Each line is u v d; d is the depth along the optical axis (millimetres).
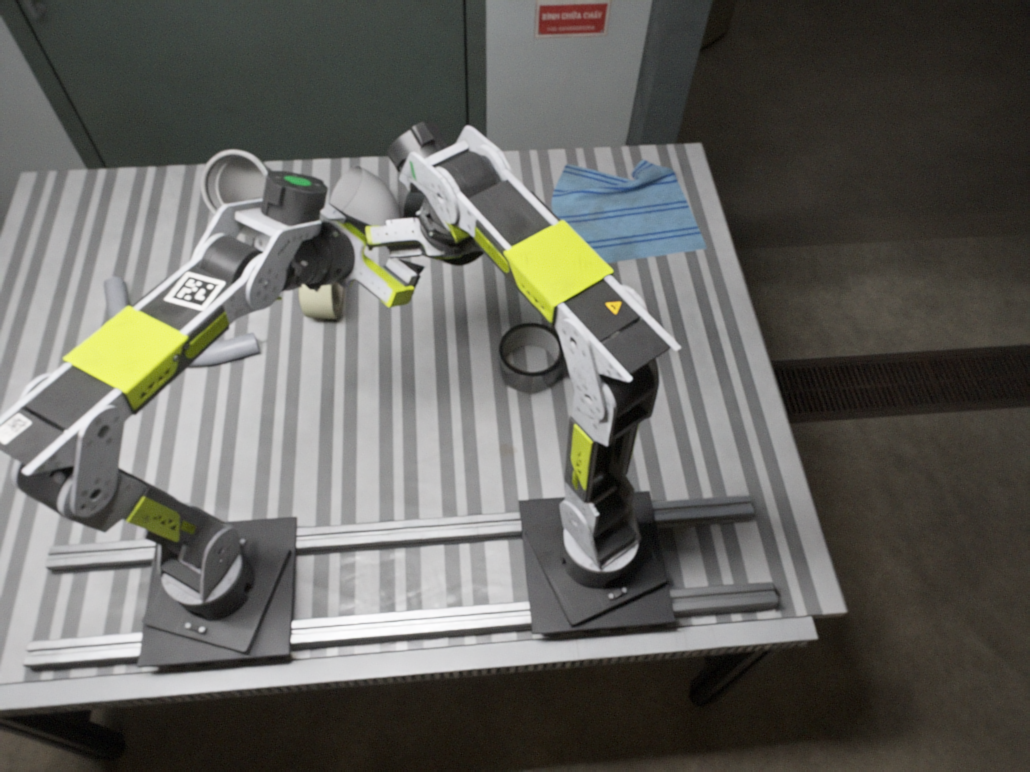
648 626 1061
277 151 1785
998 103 2764
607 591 1032
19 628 1038
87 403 652
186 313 721
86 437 640
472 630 1031
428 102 1711
